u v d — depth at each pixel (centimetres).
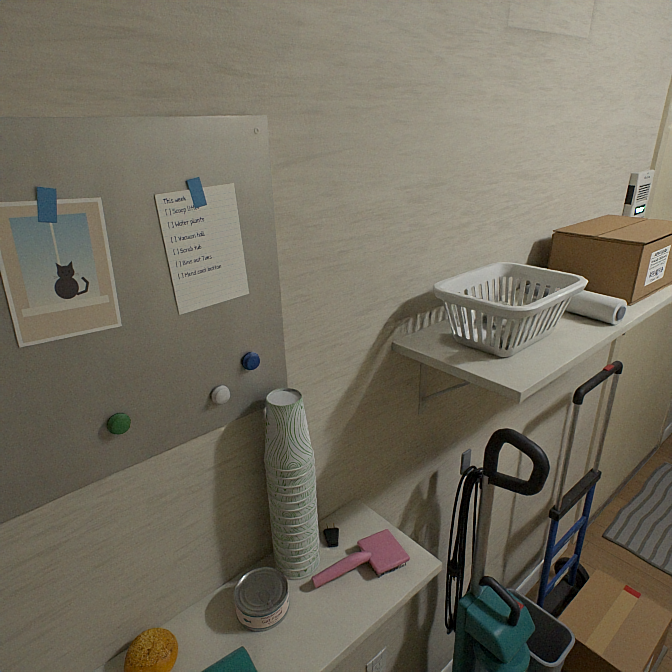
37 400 55.4
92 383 58.9
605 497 231.6
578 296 102.5
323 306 80.5
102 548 66.6
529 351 89.2
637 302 110.7
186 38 55.3
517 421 144.2
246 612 74.5
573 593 191.2
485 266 101.2
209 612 78.9
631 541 215.4
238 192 64.2
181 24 54.6
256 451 79.9
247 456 78.9
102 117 51.7
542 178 114.3
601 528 223.2
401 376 100.2
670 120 150.4
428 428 112.8
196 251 62.5
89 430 60.3
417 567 85.5
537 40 97.9
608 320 98.4
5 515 56.8
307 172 71.0
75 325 55.6
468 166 95.0
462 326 89.8
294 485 76.2
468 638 128.7
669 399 260.3
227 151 61.7
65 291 53.9
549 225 123.0
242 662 69.9
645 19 124.4
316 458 90.1
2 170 47.5
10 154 47.6
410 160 84.1
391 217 85.0
